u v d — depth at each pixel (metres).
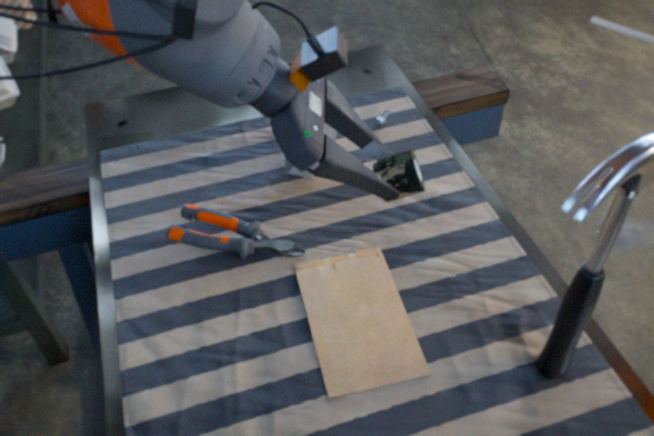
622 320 1.493
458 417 0.658
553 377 0.676
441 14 2.616
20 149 1.772
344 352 0.717
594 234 1.694
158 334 0.750
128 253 0.847
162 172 0.966
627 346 1.442
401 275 0.798
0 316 1.351
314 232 0.860
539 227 1.721
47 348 1.430
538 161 1.919
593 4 2.619
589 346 0.713
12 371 1.466
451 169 0.942
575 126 2.035
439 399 0.674
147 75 2.373
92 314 1.097
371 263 0.809
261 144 1.005
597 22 2.499
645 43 2.381
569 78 2.234
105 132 1.048
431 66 2.332
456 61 2.349
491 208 0.878
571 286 0.586
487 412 0.661
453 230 0.851
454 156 0.964
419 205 0.889
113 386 0.704
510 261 0.808
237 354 0.725
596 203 0.455
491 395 0.675
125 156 0.998
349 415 0.665
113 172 0.971
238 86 0.587
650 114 2.063
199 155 0.992
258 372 0.707
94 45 2.555
